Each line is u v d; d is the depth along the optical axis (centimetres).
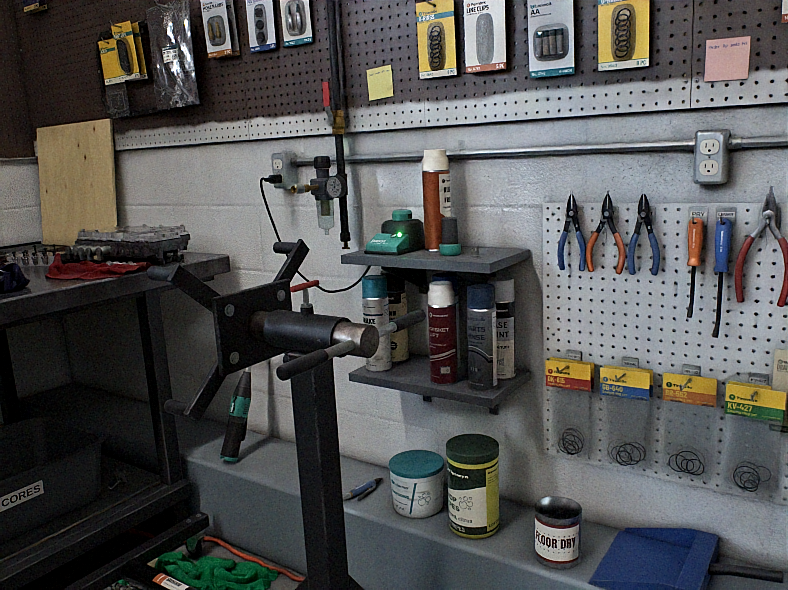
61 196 255.3
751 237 127.2
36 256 207.3
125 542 210.9
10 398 259.6
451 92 159.3
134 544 209.6
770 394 129.0
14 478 173.7
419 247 164.9
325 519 127.9
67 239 255.9
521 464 171.2
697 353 139.6
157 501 196.6
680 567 142.7
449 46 155.2
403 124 168.4
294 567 191.2
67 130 248.6
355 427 201.1
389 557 169.3
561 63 142.0
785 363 128.7
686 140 132.6
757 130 127.0
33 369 275.3
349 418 201.7
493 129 157.3
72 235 253.7
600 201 146.7
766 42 121.6
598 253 147.2
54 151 255.0
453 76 158.1
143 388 260.0
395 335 174.3
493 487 156.7
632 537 154.7
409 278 171.3
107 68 225.2
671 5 129.2
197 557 201.2
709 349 138.0
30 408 263.3
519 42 147.6
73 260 203.5
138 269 184.8
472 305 148.6
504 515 167.6
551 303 155.7
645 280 142.6
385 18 165.2
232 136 202.9
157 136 222.4
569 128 147.3
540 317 160.2
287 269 138.9
